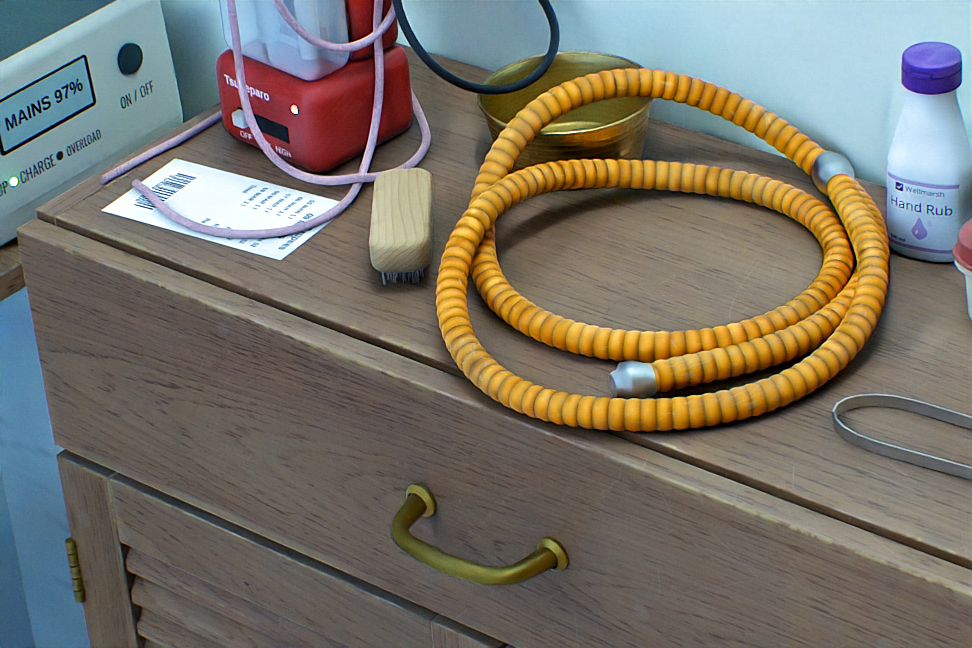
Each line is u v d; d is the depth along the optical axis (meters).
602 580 1.578
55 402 1.851
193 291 1.709
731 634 1.529
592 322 1.637
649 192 1.762
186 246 1.748
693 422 1.528
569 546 1.583
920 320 1.613
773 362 1.574
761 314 1.631
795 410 1.545
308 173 1.791
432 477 1.634
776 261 1.680
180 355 1.738
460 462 1.611
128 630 1.918
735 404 1.529
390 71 1.816
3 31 2.020
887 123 1.739
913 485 1.477
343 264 1.715
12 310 2.448
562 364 1.602
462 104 1.882
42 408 2.487
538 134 1.741
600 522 1.557
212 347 1.714
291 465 1.716
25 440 2.528
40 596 2.631
